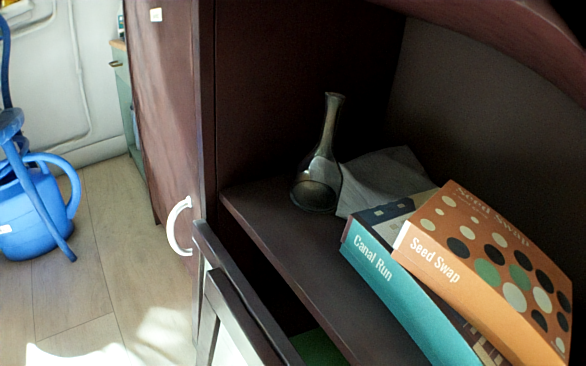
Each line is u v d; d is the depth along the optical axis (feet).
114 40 2.711
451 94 1.047
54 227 2.462
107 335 2.250
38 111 3.094
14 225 2.390
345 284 0.985
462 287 0.646
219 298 1.151
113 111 3.728
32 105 2.984
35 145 3.395
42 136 3.373
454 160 1.201
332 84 1.177
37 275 2.625
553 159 0.691
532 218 0.893
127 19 1.516
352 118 1.393
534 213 0.876
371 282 0.965
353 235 0.972
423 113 1.248
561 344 0.439
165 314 2.415
